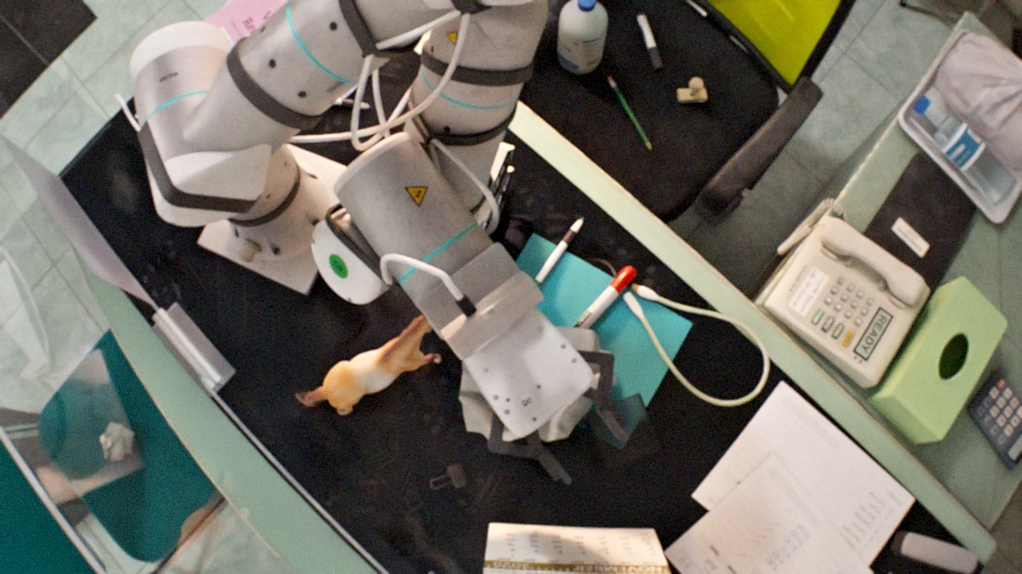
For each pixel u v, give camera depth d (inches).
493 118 30.44
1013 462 40.16
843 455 40.78
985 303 40.51
